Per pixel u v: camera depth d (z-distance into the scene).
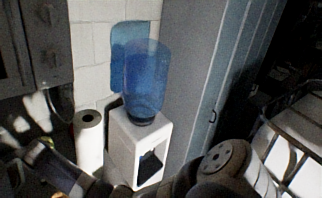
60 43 0.510
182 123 1.315
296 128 1.025
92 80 1.058
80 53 0.943
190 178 0.287
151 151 1.323
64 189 0.485
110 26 1.003
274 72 3.097
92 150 0.743
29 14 0.435
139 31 1.162
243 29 1.185
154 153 1.362
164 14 1.213
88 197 0.463
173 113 1.363
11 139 0.870
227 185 0.211
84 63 0.981
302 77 5.086
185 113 1.271
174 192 0.299
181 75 1.221
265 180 0.235
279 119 1.095
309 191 0.888
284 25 2.273
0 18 0.402
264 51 1.796
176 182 0.303
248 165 0.226
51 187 0.789
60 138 1.001
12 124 0.846
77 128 0.688
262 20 1.383
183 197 0.279
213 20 0.968
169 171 1.563
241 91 1.778
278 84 2.708
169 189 0.323
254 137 1.146
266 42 1.716
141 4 1.090
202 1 0.991
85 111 0.759
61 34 0.503
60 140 0.990
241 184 0.209
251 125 2.235
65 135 1.023
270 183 0.241
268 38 1.710
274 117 1.155
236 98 1.749
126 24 1.072
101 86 1.121
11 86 0.468
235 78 1.478
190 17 1.069
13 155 0.873
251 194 0.199
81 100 1.059
